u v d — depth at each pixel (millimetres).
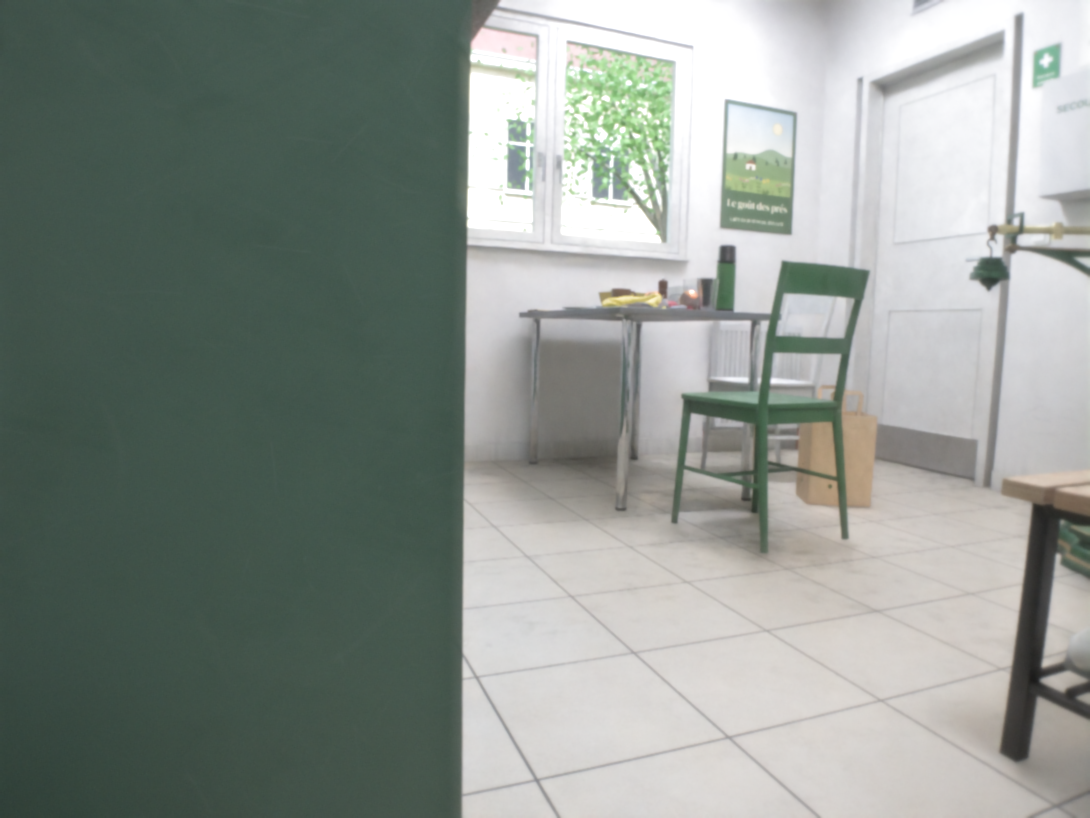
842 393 2213
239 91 367
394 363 413
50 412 351
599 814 929
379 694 432
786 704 1228
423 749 446
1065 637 1512
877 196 3820
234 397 383
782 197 4003
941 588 1827
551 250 3498
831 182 4017
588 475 3243
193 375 374
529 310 3371
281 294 386
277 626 405
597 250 3651
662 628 1551
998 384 3123
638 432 3679
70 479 358
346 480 410
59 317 348
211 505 385
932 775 1017
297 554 405
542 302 3553
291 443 397
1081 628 1561
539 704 1215
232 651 397
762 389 2064
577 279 3608
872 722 1168
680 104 3732
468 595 1720
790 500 2829
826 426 2731
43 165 338
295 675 412
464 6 404
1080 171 2568
